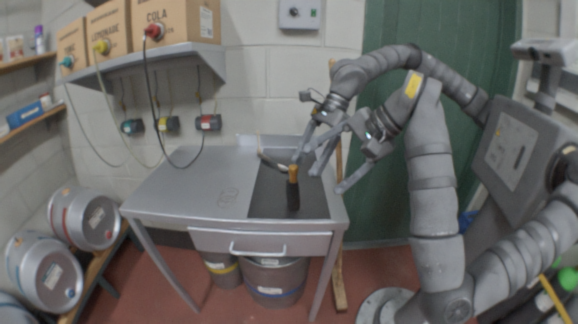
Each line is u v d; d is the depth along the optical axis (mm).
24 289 290
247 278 923
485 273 183
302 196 633
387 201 1319
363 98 833
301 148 546
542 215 165
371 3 627
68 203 728
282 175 736
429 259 223
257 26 699
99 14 369
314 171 495
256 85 824
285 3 620
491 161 423
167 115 878
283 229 549
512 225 295
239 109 876
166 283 1127
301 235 554
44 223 717
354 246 1498
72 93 760
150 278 1134
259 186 673
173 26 432
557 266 396
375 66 468
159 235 1332
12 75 388
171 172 733
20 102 500
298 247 582
